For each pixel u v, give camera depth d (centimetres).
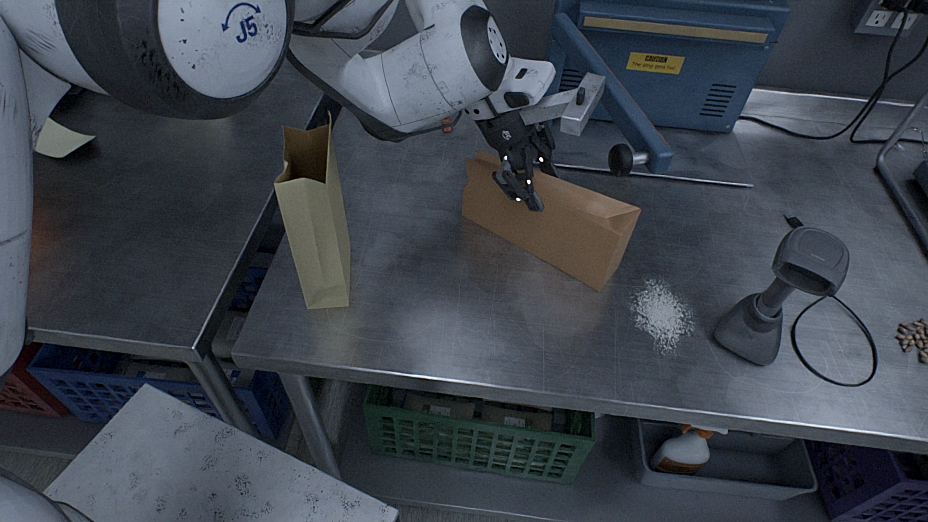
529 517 125.8
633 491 130.3
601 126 114.0
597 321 82.6
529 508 126.8
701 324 83.1
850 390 76.8
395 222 94.5
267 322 79.9
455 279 86.8
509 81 68.5
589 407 76.0
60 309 79.8
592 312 83.7
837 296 87.9
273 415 130.1
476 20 58.1
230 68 24.7
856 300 87.6
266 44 25.8
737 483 121.6
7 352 27.6
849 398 76.0
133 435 68.4
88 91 115.9
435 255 89.9
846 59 113.9
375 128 62.9
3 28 23.6
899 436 72.7
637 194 102.0
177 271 85.4
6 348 27.5
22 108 25.0
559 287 86.6
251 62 25.5
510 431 112.9
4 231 25.0
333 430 161.7
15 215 25.5
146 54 22.2
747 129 117.4
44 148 103.1
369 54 121.0
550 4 112.5
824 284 65.4
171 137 107.0
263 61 26.2
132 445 67.6
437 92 59.7
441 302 83.7
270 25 25.6
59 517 30.9
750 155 111.4
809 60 115.0
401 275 86.8
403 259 89.0
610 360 78.3
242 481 65.4
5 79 23.5
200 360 79.0
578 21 95.6
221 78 24.8
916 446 73.8
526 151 76.9
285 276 85.7
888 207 102.7
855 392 76.6
